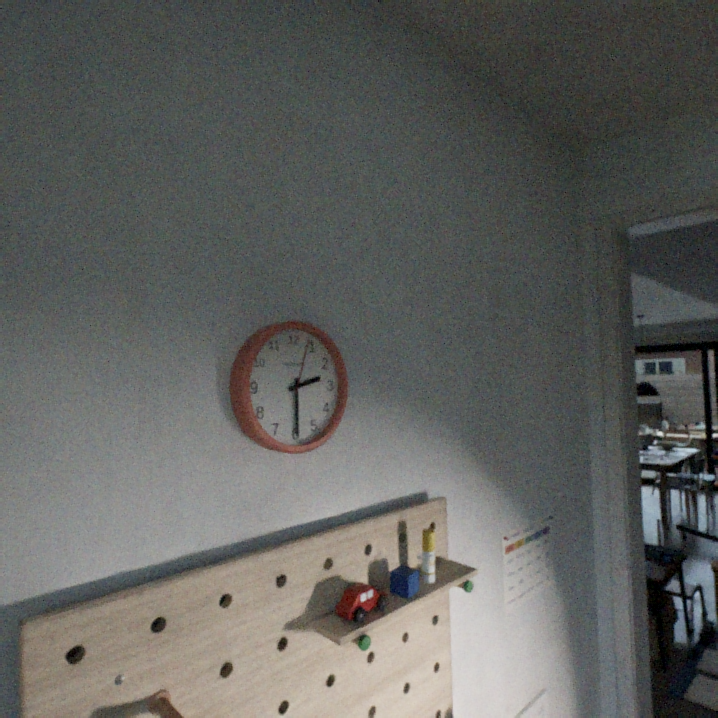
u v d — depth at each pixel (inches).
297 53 35.35
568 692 60.24
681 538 212.34
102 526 24.98
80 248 24.89
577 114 60.22
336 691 32.85
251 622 28.69
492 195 53.36
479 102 52.42
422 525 39.87
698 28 45.79
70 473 24.10
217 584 27.34
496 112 54.83
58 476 23.74
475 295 50.06
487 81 53.12
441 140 47.23
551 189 63.79
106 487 25.20
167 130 28.36
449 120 48.33
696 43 47.85
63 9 24.88
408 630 38.09
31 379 23.17
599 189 67.94
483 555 48.80
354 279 38.23
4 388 22.43
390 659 36.56
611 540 65.83
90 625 22.88
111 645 23.45
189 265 28.89
